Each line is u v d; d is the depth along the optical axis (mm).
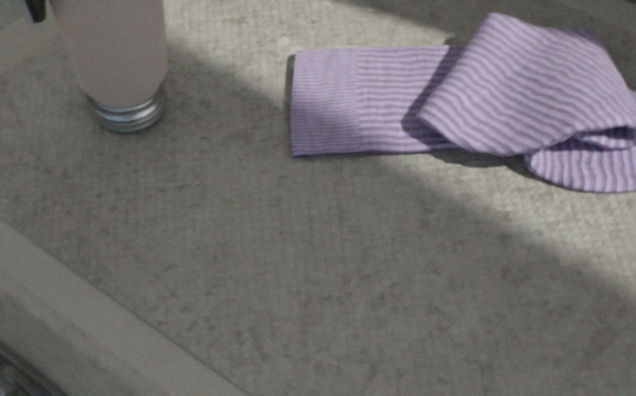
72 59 560
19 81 626
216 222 550
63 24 539
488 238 537
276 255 535
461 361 491
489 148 554
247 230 546
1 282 535
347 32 641
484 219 545
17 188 571
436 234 540
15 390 599
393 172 568
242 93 611
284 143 584
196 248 540
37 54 640
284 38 640
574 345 494
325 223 547
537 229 539
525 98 567
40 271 536
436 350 495
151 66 563
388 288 519
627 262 523
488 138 557
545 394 478
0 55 644
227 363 495
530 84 572
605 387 479
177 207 558
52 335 523
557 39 592
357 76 606
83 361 516
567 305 508
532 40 594
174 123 598
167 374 495
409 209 551
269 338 503
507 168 566
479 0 656
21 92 619
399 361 492
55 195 567
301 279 525
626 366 485
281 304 516
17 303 531
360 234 542
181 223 551
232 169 574
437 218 546
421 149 572
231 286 524
